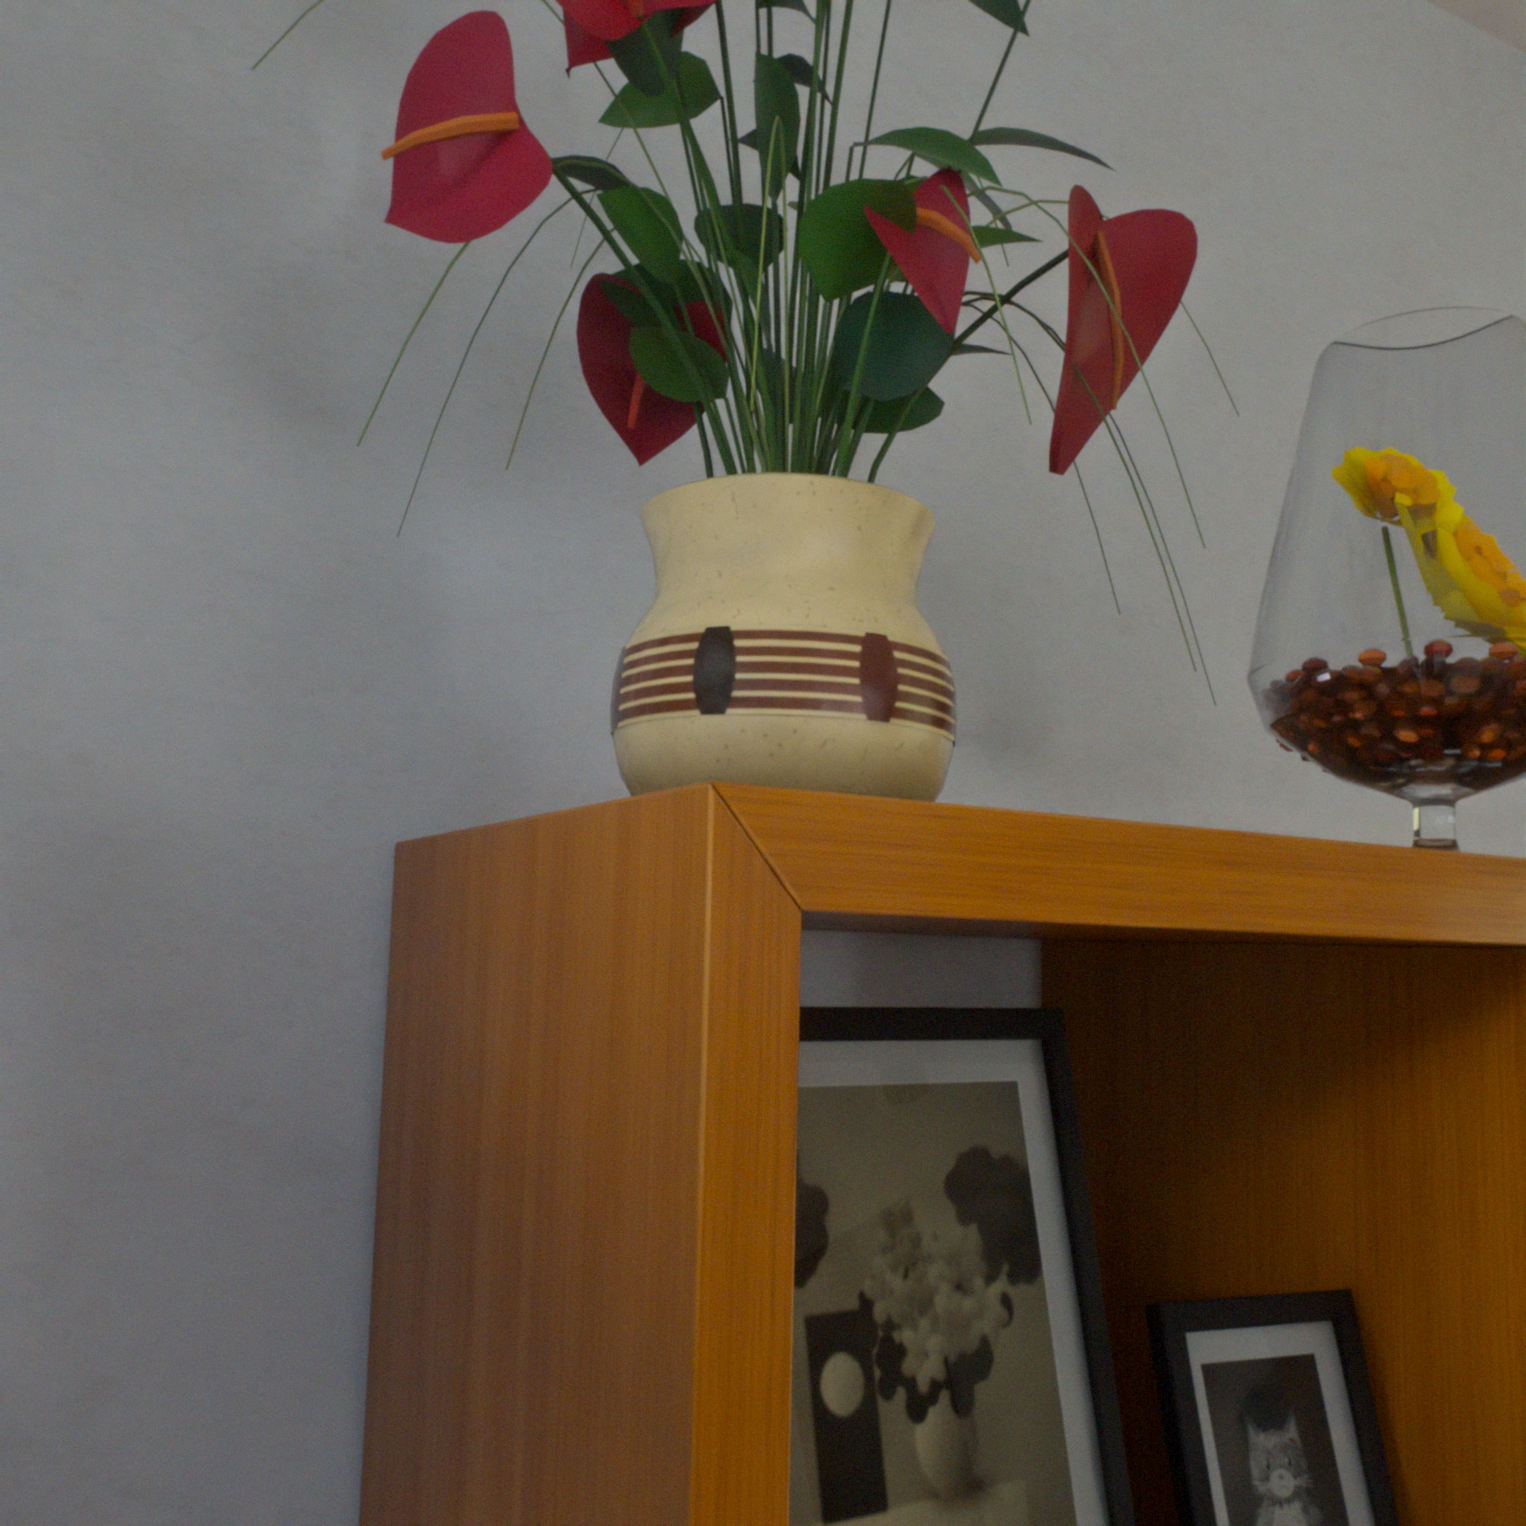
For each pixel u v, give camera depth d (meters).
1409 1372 0.786
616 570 0.954
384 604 0.876
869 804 0.511
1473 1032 0.767
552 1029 0.596
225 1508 0.789
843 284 0.650
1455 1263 0.767
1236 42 1.304
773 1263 0.477
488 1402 0.632
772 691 0.589
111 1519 0.762
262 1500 0.799
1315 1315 0.776
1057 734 1.130
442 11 0.928
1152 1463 0.948
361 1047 0.846
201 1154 0.799
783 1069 0.485
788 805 0.495
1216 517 1.238
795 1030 0.489
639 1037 0.517
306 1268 0.821
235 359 0.845
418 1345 0.733
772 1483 0.470
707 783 0.485
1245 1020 0.906
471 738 0.895
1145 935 0.760
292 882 0.835
